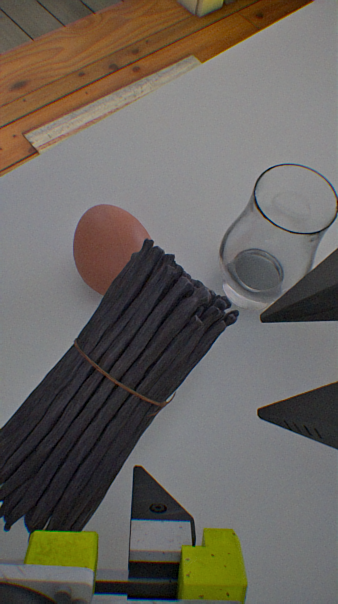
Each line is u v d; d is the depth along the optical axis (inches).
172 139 18.76
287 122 19.86
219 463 13.75
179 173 18.08
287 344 15.58
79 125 56.23
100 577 7.30
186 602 6.59
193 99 19.82
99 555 12.43
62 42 62.24
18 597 6.00
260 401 14.67
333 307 9.50
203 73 20.55
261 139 19.29
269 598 12.44
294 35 22.34
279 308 9.79
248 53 21.43
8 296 15.20
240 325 15.68
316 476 13.90
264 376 15.02
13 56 60.18
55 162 17.65
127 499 13.07
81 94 58.70
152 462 13.56
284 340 15.63
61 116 56.51
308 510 13.47
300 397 8.11
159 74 61.35
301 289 9.65
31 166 17.46
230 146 18.95
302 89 20.82
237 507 13.30
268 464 13.89
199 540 12.84
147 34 64.73
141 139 18.59
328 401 7.68
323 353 15.58
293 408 8.08
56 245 16.18
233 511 13.24
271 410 8.39
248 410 14.50
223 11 68.66
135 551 7.15
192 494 13.31
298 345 15.61
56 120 56.17
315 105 20.49
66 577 6.19
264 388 14.86
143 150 18.36
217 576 6.62
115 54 62.37
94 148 18.14
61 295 15.42
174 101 19.65
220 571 6.69
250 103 20.10
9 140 54.45
